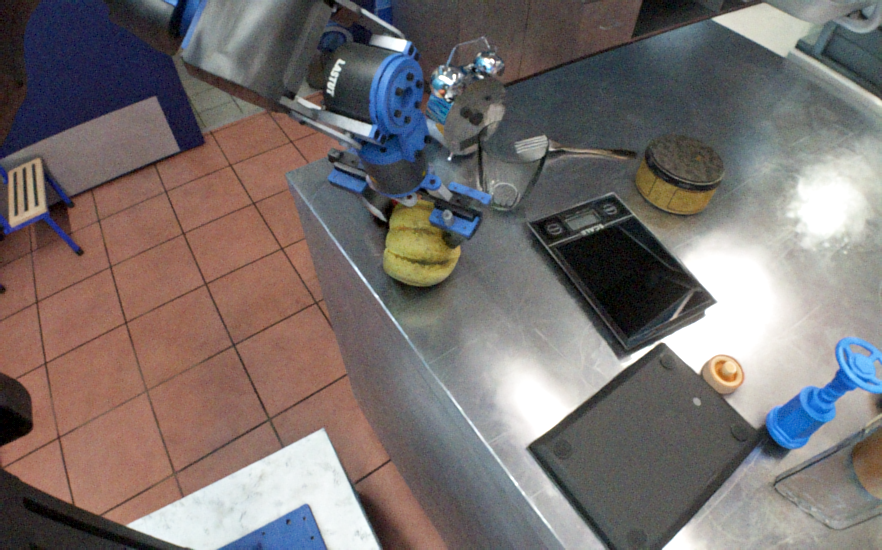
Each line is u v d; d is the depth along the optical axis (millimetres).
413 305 524
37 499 250
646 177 626
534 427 440
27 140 1636
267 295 1619
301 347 1496
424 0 2030
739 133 755
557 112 769
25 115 1575
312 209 615
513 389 464
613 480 397
